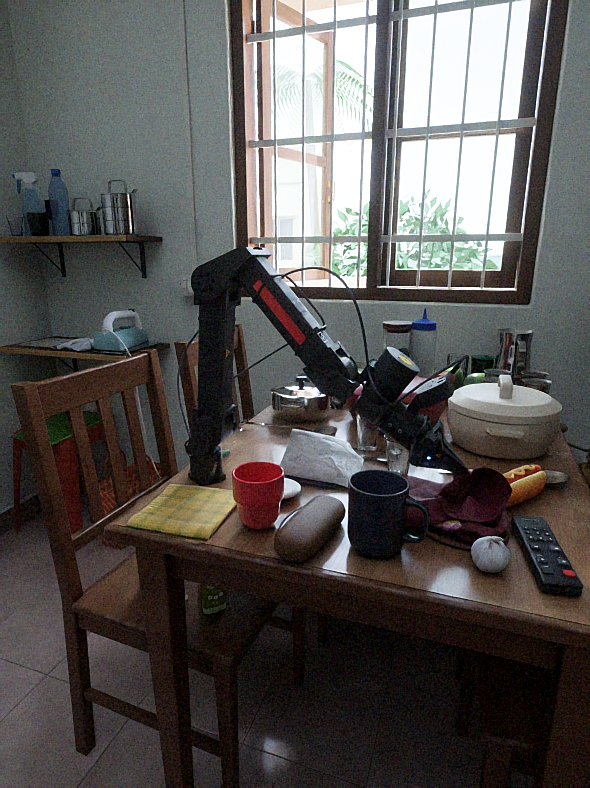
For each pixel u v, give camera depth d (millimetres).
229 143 1791
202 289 800
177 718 896
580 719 625
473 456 1045
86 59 1891
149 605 836
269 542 734
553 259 1539
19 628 1601
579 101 1415
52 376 2327
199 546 727
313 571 669
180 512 809
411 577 654
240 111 1776
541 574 628
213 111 1778
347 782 1131
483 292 1660
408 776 1144
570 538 743
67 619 1081
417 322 1435
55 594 1761
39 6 1899
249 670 1437
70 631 1088
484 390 1095
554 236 1522
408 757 1187
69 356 1914
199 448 887
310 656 1487
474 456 1045
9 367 2102
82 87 1927
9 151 2009
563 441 1130
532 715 792
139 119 1881
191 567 805
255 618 1006
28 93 2014
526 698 823
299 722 1277
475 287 1727
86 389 1098
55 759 1184
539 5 1466
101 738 1236
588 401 1610
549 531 725
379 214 1708
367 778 1142
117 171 1970
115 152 1951
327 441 969
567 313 1565
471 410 1025
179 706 897
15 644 1535
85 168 2015
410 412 770
